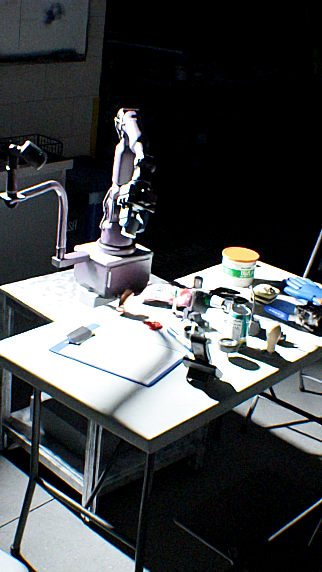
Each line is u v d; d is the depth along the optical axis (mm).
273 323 2395
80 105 4376
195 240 5575
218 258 5305
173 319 2599
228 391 2217
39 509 2852
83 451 2872
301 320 2601
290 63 6923
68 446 2932
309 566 2047
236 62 7232
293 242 5747
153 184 6715
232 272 2881
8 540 2685
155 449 1989
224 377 2287
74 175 4260
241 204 6453
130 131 2527
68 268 4136
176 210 6140
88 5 4167
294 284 2862
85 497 2770
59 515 2834
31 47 3985
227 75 6707
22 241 3560
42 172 3465
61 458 2885
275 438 3427
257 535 2142
